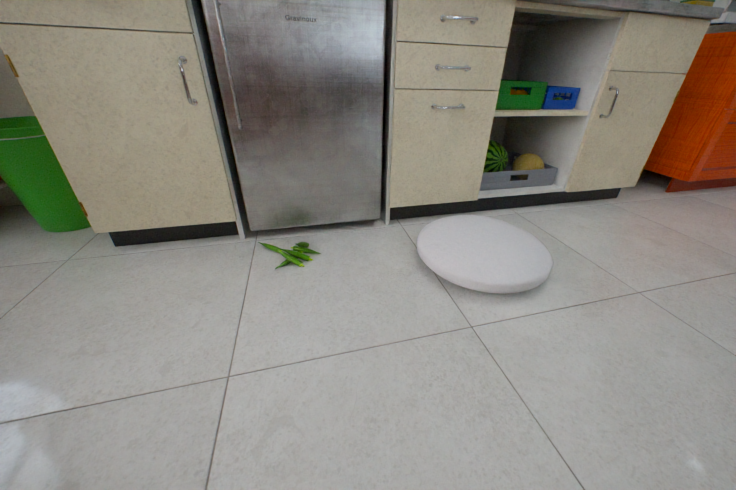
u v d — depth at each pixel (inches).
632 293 36.97
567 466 20.42
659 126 56.10
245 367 26.34
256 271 38.64
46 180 41.71
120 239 42.48
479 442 21.55
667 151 69.16
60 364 26.07
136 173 36.94
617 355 28.64
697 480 19.89
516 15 50.50
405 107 41.89
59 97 31.73
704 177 66.94
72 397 23.56
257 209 43.17
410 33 37.71
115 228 39.27
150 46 31.75
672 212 59.70
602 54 48.15
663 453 21.27
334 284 36.78
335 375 25.91
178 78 33.65
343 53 36.82
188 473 19.42
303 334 29.77
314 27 34.80
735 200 66.75
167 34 31.66
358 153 43.24
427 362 27.34
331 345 28.69
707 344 30.16
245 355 27.42
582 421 23.07
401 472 19.81
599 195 64.16
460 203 55.37
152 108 34.30
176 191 39.12
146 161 36.62
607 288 37.65
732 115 60.05
